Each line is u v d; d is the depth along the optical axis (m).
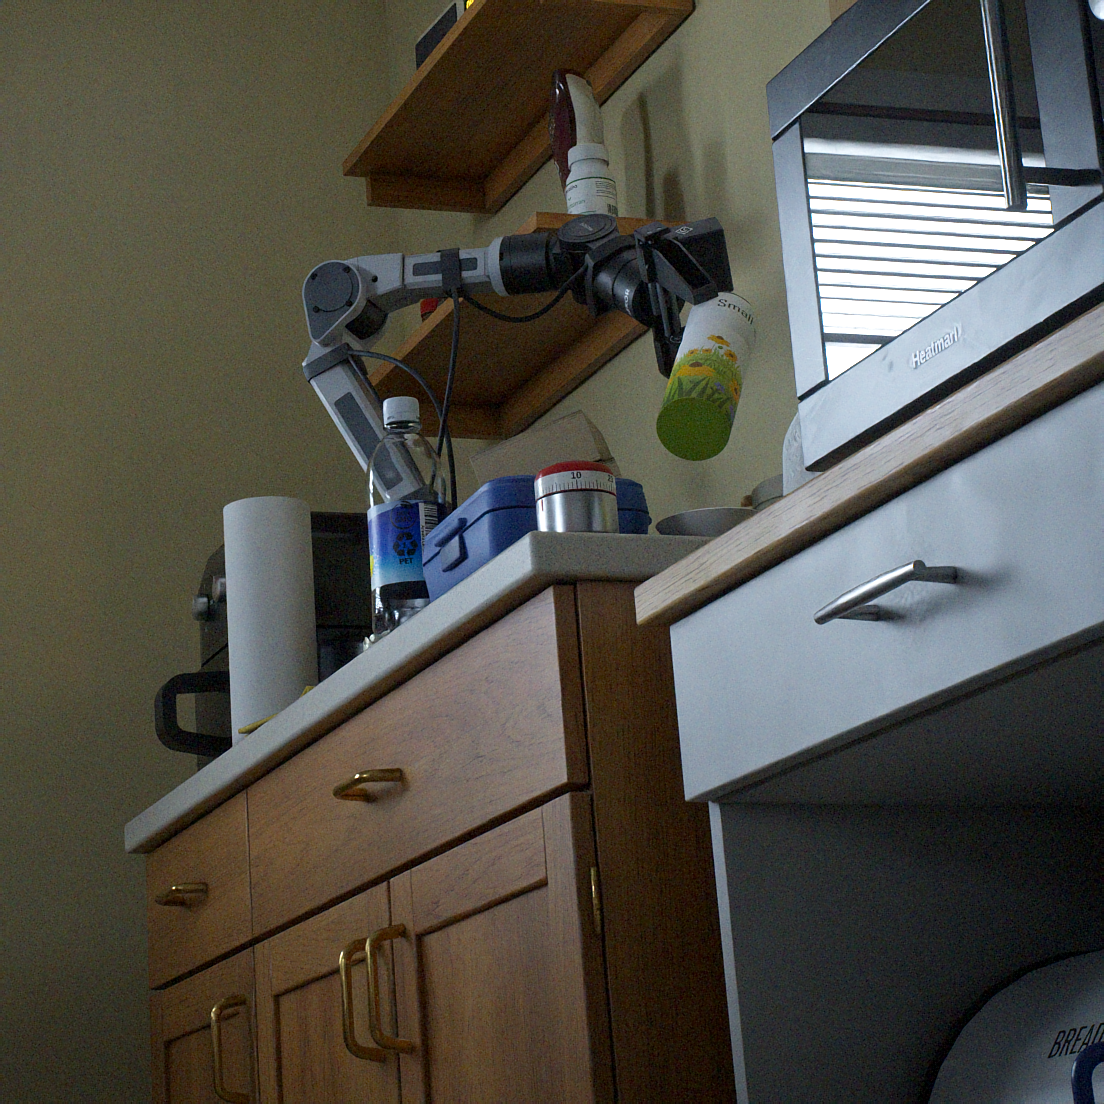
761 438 3.006
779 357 2.975
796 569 1.940
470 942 2.380
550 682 2.220
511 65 3.418
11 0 4.073
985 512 1.714
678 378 2.520
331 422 4.021
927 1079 2.037
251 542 3.132
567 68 3.267
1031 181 1.625
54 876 3.722
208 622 3.387
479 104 3.523
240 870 3.000
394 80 4.189
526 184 3.673
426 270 2.872
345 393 2.864
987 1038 2.004
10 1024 3.651
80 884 3.728
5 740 3.756
